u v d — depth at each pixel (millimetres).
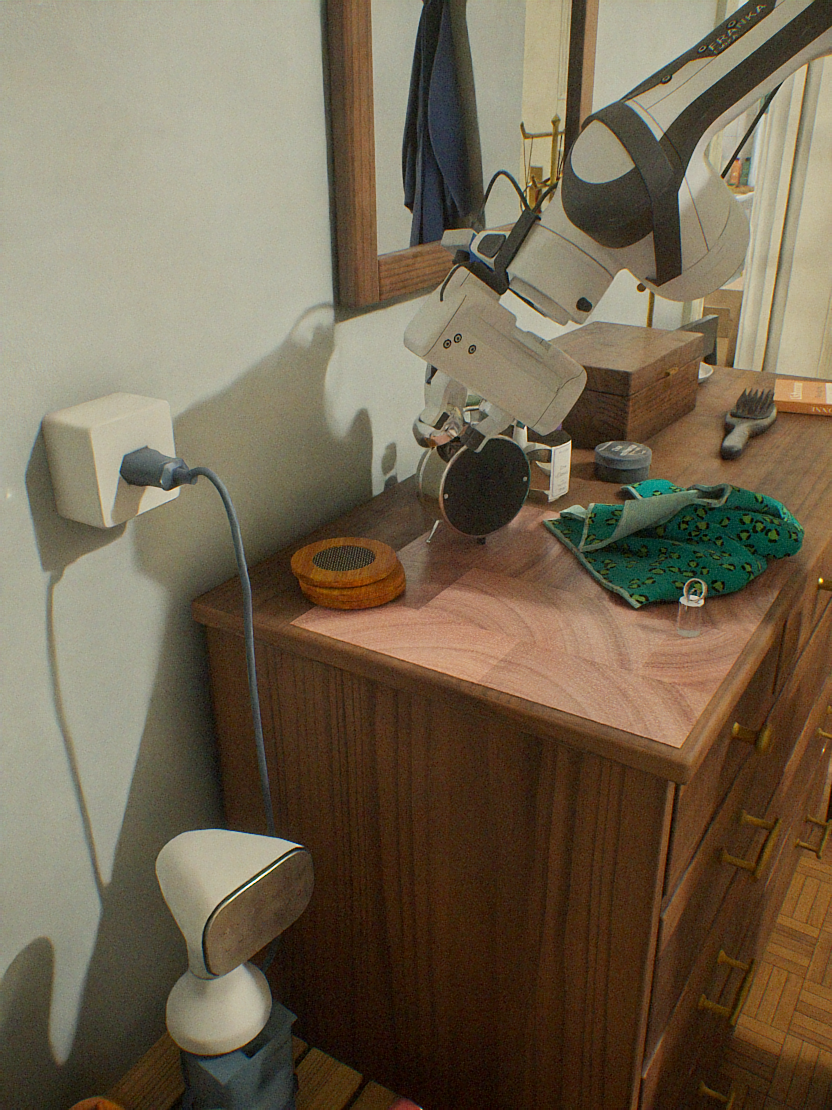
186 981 860
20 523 779
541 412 941
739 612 900
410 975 986
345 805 944
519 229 861
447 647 847
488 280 839
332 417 1101
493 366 876
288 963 1093
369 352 1134
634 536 1031
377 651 843
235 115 879
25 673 816
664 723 745
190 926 740
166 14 794
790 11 683
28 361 753
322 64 962
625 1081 878
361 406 1144
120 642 899
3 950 863
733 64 692
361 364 1126
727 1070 1476
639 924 803
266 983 884
